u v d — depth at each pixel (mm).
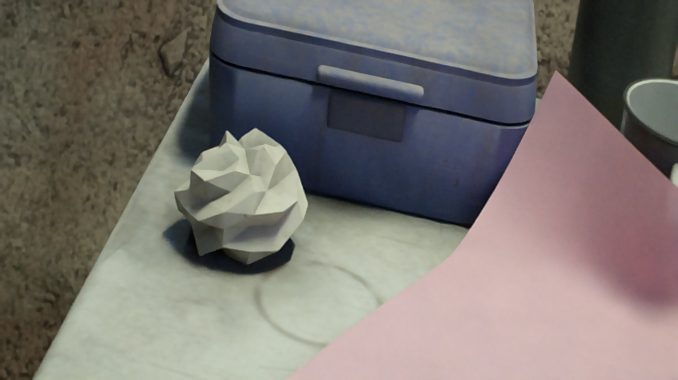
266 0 925
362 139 930
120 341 789
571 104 906
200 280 850
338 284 870
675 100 967
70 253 1680
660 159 898
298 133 934
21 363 1683
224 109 935
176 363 782
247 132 938
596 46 1005
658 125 972
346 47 911
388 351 819
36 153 1701
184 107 1023
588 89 1016
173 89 1693
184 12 1701
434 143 926
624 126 926
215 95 937
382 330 835
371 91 910
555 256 912
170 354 787
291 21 913
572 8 1653
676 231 870
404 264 900
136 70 1698
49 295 1685
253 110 931
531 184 921
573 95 905
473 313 866
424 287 881
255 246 856
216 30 925
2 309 1687
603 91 1009
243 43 915
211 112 948
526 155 923
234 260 873
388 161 935
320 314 842
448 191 939
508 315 871
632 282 894
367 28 916
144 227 886
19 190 1699
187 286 843
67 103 1700
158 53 1698
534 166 920
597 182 897
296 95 923
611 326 879
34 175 1699
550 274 908
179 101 1691
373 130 921
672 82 963
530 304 884
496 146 922
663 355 862
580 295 899
